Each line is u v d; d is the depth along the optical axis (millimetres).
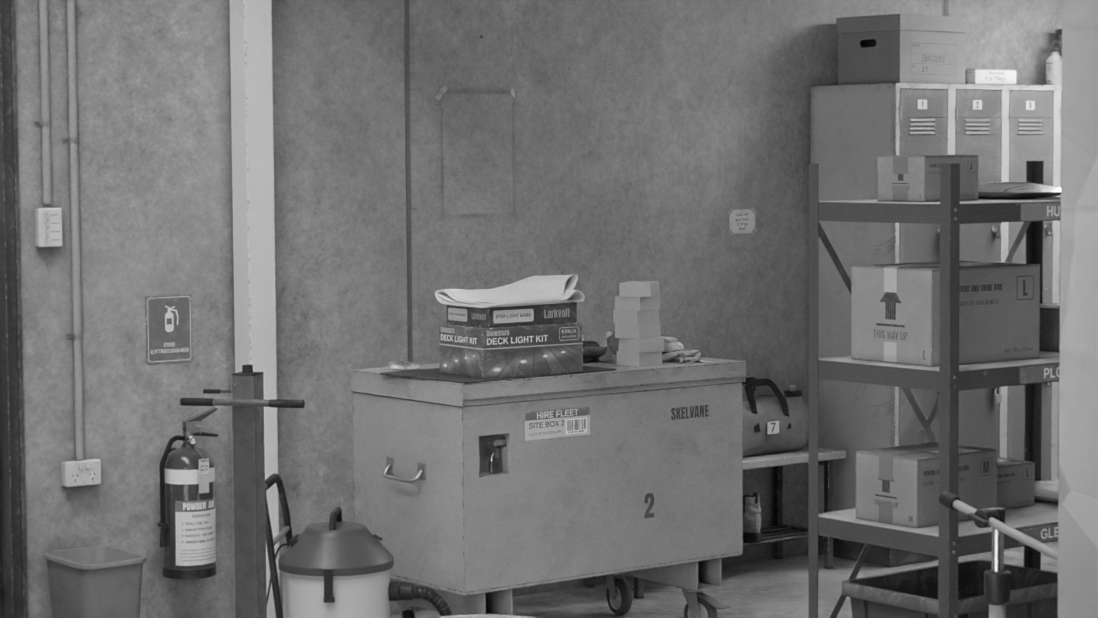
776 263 8941
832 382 8978
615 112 8424
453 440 6941
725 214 8770
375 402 7263
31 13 7032
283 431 7638
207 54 7401
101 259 7210
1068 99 210
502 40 8102
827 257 8969
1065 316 212
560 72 8263
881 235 8739
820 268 9002
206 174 7419
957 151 8866
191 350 7413
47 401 7123
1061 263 212
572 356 7150
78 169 7149
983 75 9164
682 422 7427
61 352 7143
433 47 7927
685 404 7431
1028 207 6040
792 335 9010
